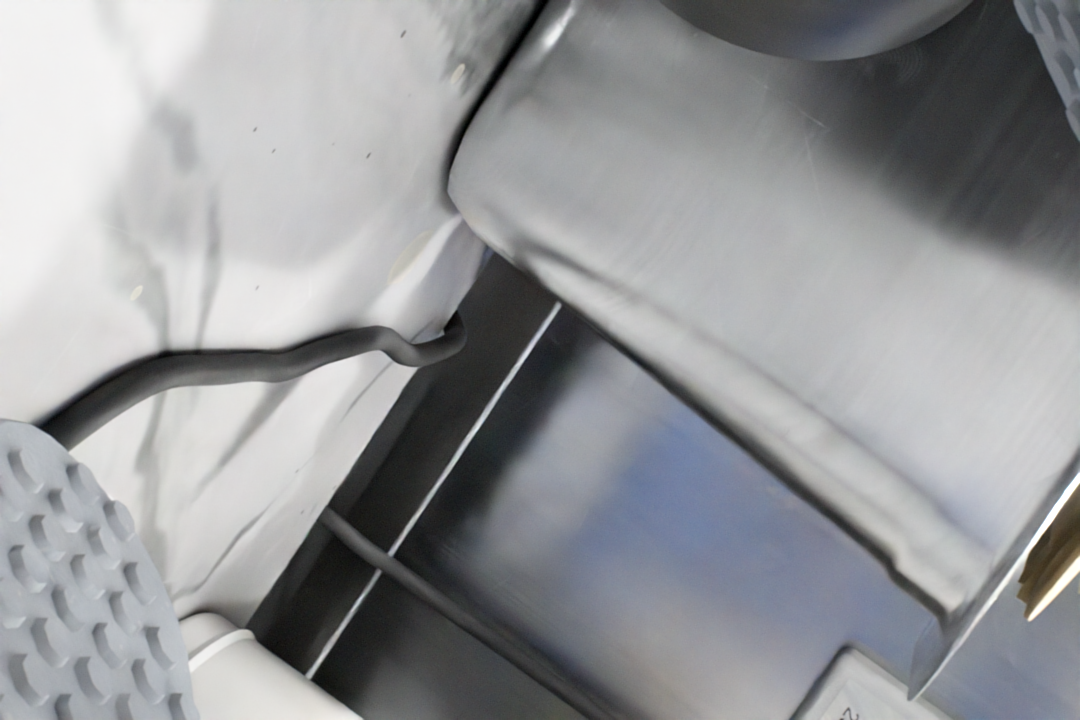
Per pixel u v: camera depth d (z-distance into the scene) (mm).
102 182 273
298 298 380
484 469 615
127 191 282
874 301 368
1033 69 362
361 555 590
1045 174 360
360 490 635
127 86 262
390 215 399
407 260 430
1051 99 361
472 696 614
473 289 602
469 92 394
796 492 387
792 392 373
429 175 405
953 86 366
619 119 385
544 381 611
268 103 307
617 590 604
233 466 410
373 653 622
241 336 364
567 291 397
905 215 367
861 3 289
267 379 375
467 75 387
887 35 308
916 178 367
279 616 645
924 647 404
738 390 379
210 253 325
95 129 261
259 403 399
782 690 592
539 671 591
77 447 326
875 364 368
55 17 234
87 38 244
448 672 616
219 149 302
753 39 311
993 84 364
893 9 293
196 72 278
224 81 288
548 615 609
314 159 341
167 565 413
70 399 311
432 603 595
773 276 374
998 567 357
